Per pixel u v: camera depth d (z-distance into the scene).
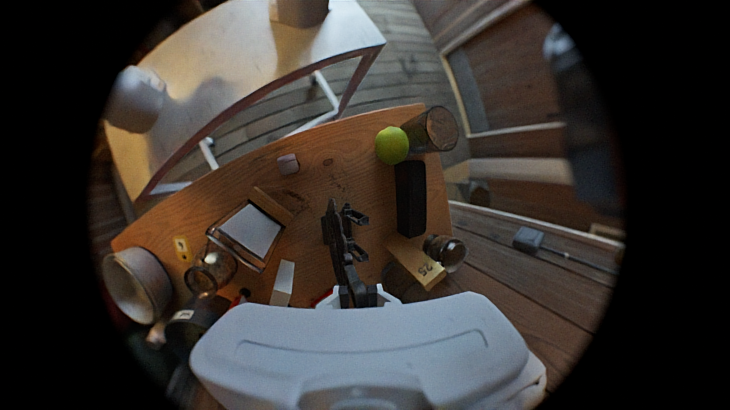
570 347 0.085
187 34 0.181
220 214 0.253
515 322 0.195
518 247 0.349
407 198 0.306
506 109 1.033
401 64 1.187
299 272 0.319
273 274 0.303
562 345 0.099
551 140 0.729
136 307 0.149
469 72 1.165
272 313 0.094
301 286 0.325
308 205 0.301
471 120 1.455
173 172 0.817
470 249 0.450
